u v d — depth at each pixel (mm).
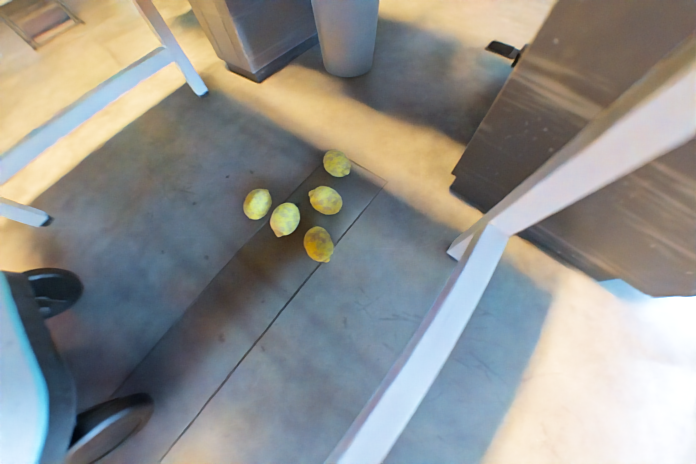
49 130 542
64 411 278
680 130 134
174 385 465
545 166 263
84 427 300
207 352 495
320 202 569
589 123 288
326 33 733
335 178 681
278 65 919
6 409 221
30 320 327
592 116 279
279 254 590
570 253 526
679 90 121
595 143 181
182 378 471
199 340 506
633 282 426
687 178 249
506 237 359
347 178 680
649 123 144
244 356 495
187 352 494
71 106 565
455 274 359
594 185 208
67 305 521
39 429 242
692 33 168
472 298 322
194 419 442
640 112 144
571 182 223
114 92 622
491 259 345
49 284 461
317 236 522
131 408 359
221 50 827
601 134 174
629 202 324
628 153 168
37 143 534
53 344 328
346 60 813
